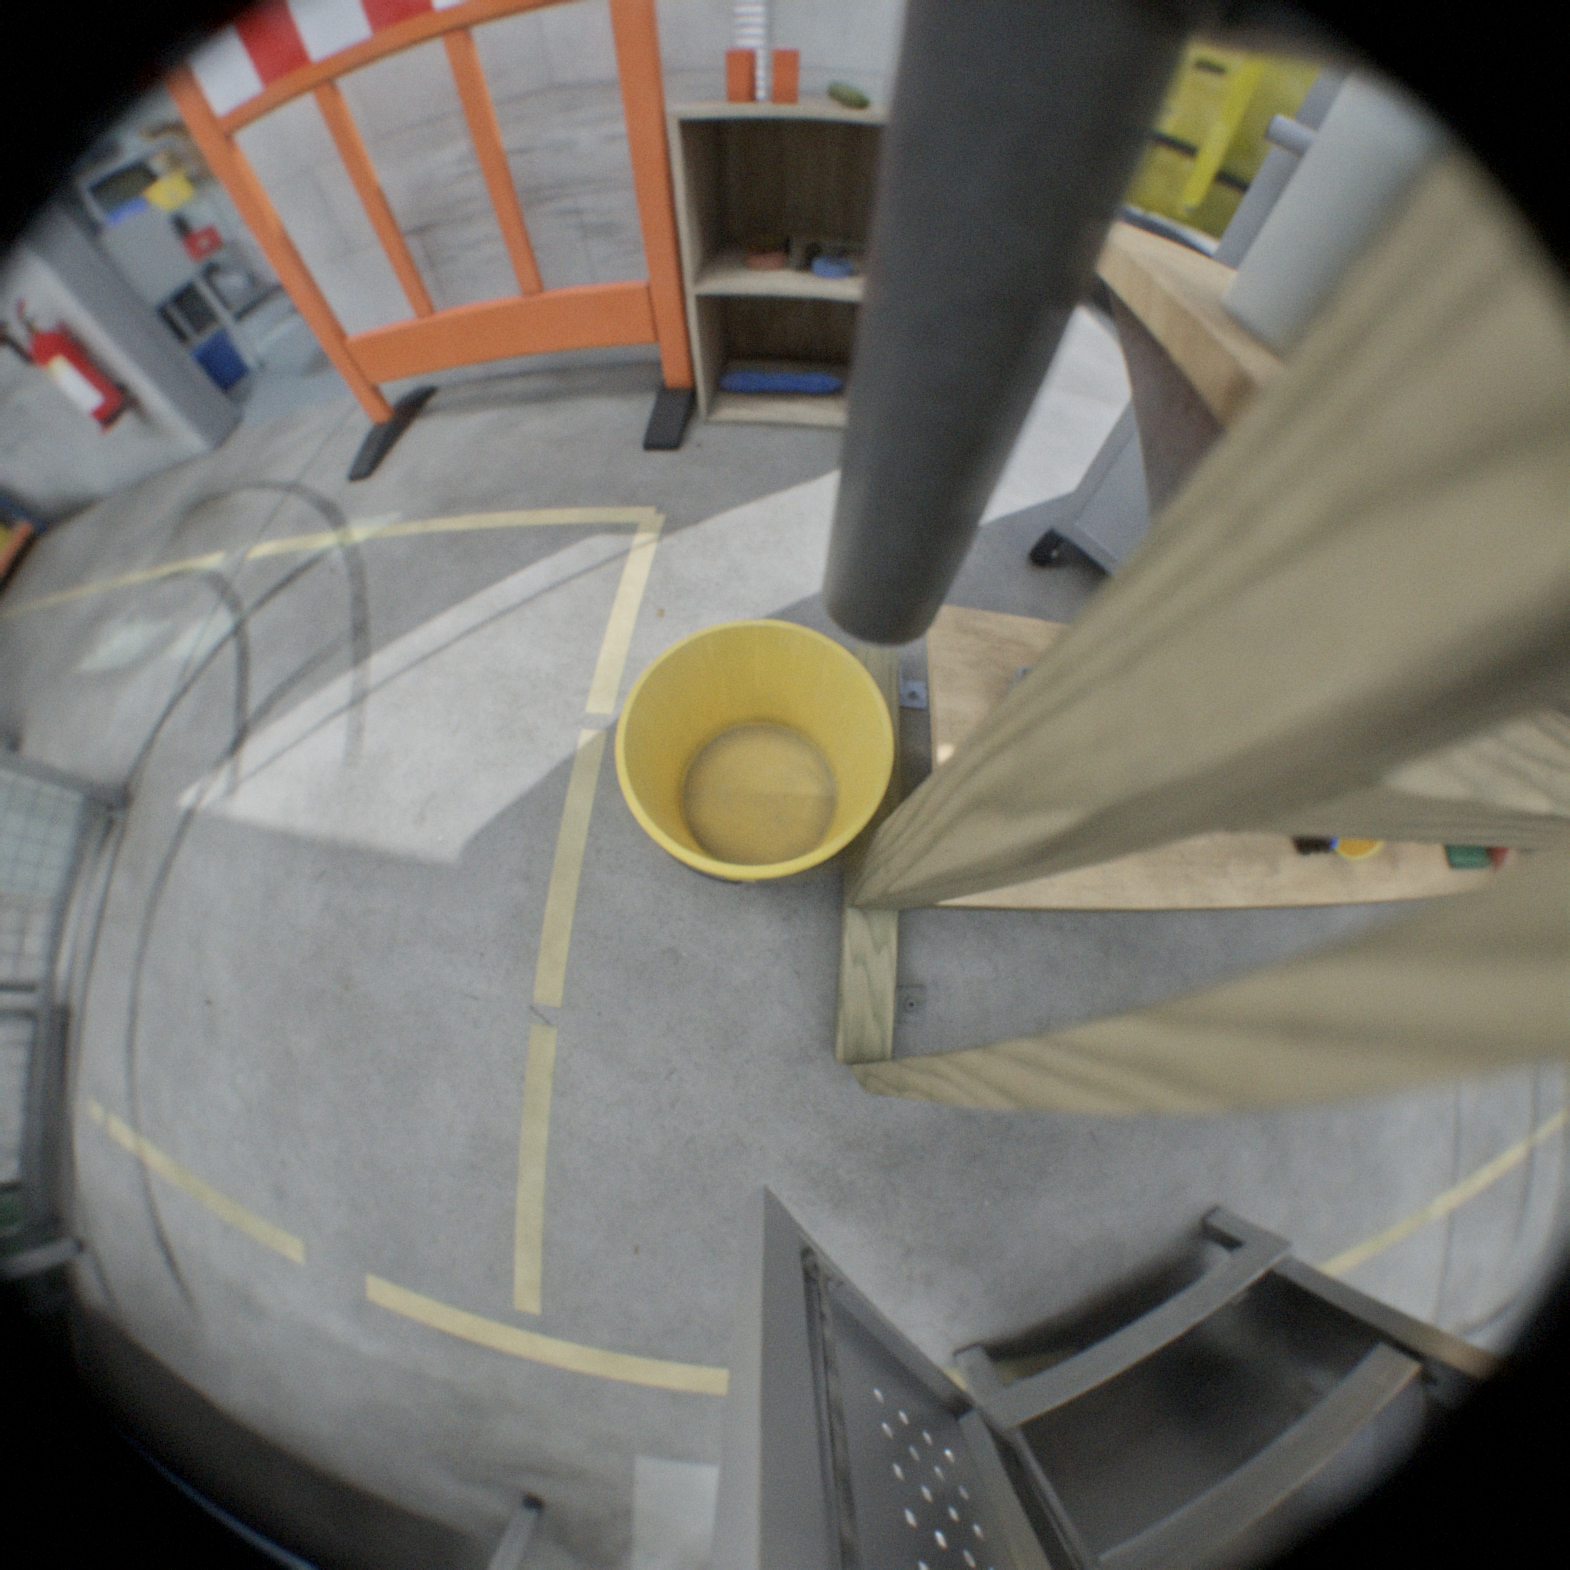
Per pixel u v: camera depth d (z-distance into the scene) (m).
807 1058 0.584
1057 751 0.156
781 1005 0.606
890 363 0.119
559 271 0.842
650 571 0.832
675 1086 0.567
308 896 0.624
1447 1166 0.434
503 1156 0.521
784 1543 0.081
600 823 0.681
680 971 0.617
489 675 0.759
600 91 0.481
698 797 0.693
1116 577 0.123
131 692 0.753
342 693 0.747
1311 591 0.061
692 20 0.373
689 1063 0.578
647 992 0.607
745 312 0.961
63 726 0.718
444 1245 0.465
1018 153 0.057
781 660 0.584
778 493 0.906
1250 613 0.076
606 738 0.724
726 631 0.532
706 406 0.953
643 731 0.535
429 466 0.962
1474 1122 0.456
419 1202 0.485
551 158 0.593
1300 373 0.053
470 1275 0.453
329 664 0.769
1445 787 0.085
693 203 0.577
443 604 0.811
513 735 0.723
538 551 0.852
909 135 0.064
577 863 0.660
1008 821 0.190
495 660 0.769
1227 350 0.119
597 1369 0.416
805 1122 0.555
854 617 0.235
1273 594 0.069
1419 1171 0.444
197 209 1.220
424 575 0.838
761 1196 0.384
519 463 0.949
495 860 0.658
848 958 0.585
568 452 0.957
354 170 0.418
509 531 0.872
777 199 0.701
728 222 0.751
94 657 0.797
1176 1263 0.457
